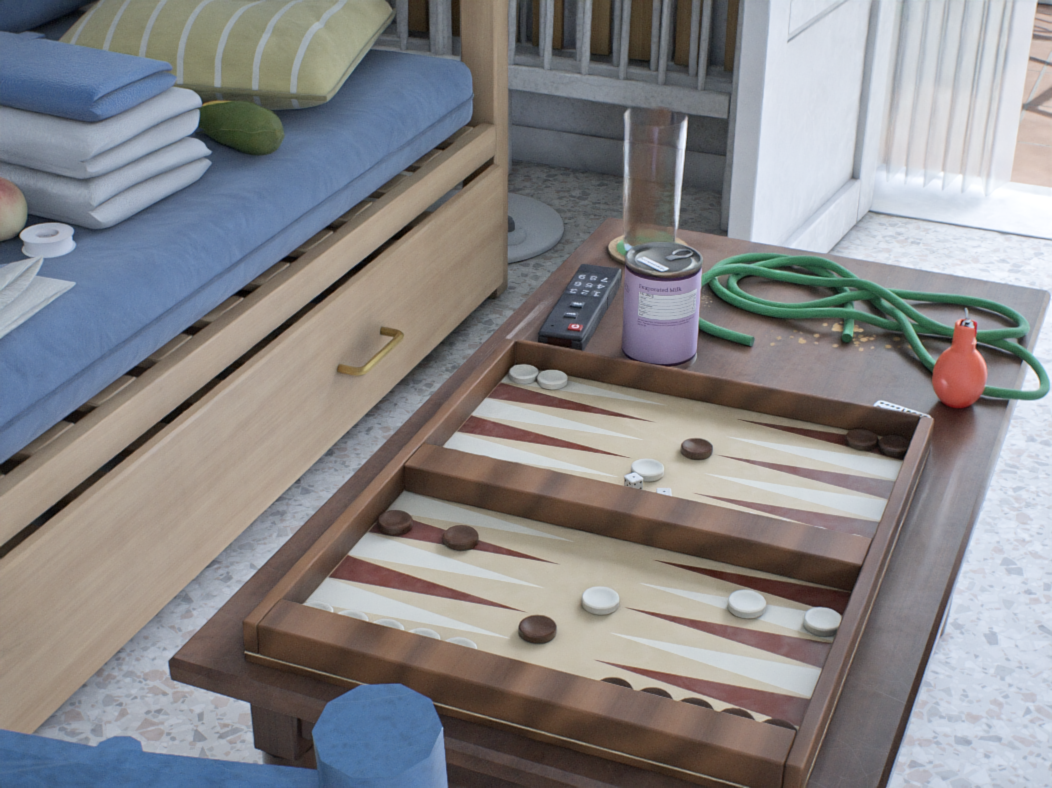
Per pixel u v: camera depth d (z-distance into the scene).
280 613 1.156
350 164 2.137
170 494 1.813
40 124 1.832
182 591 1.956
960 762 1.698
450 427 1.420
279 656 1.149
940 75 2.956
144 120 1.875
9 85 1.850
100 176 1.841
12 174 1.870
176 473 1.816
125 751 0.429
